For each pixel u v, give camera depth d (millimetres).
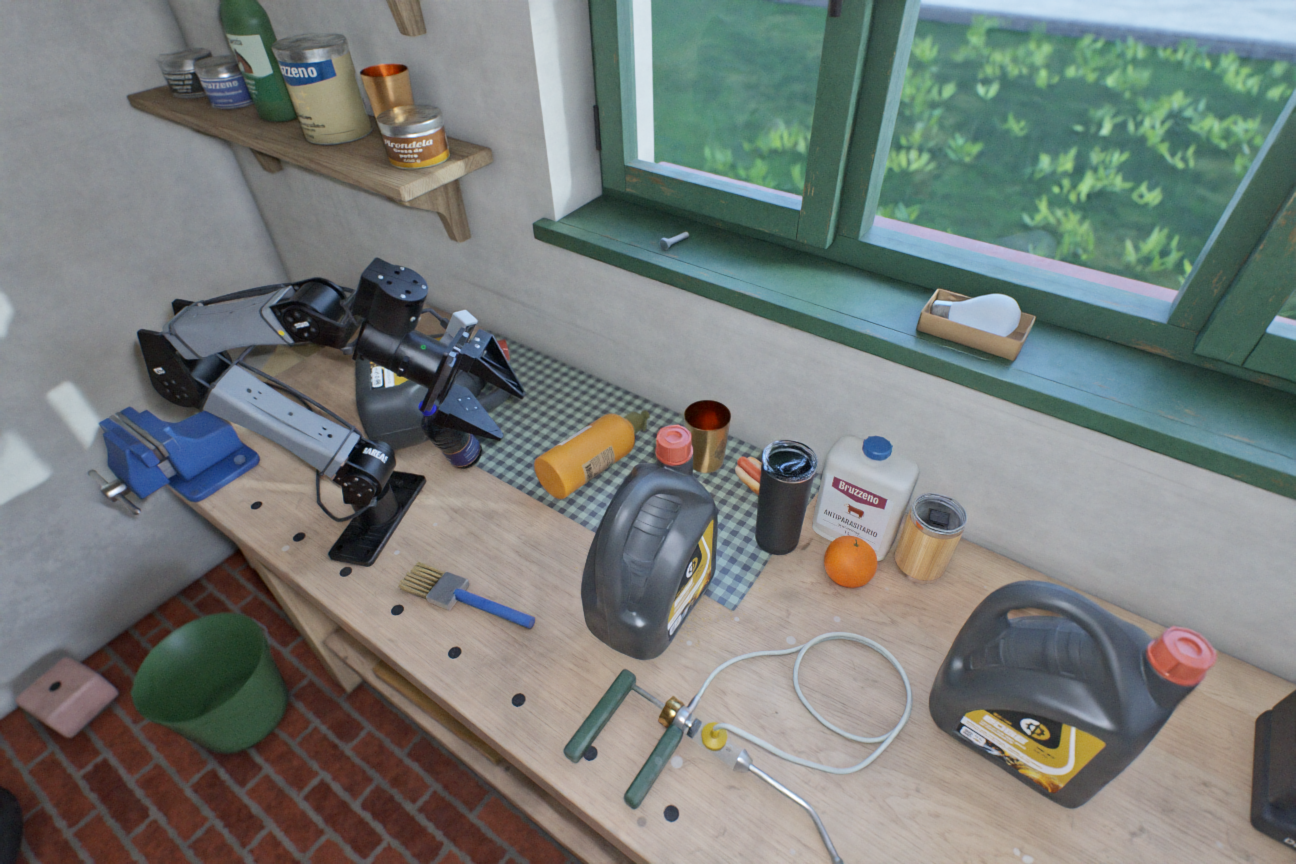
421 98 1207
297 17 1276
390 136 1079
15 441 1580
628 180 1165
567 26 1041
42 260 1494
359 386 1162
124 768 1686
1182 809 777
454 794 1628
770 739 843
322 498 1150
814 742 839
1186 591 901
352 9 1178
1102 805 781
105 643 1939
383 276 787
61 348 1585
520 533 1087
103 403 1701
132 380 1735
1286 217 699
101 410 1703
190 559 2057
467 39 1068
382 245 1567
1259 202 732
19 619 1730
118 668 1883
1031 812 777
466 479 1177
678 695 886
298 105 1161
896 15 827
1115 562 938
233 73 1324
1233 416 789
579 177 1197
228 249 1807
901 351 907
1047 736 721
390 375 1181
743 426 1214
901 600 985
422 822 1585
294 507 1136
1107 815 774
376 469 1009
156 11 1493
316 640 1644
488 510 1124
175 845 1558
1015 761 777
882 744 828
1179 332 847
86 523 1775
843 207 1007
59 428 1643
